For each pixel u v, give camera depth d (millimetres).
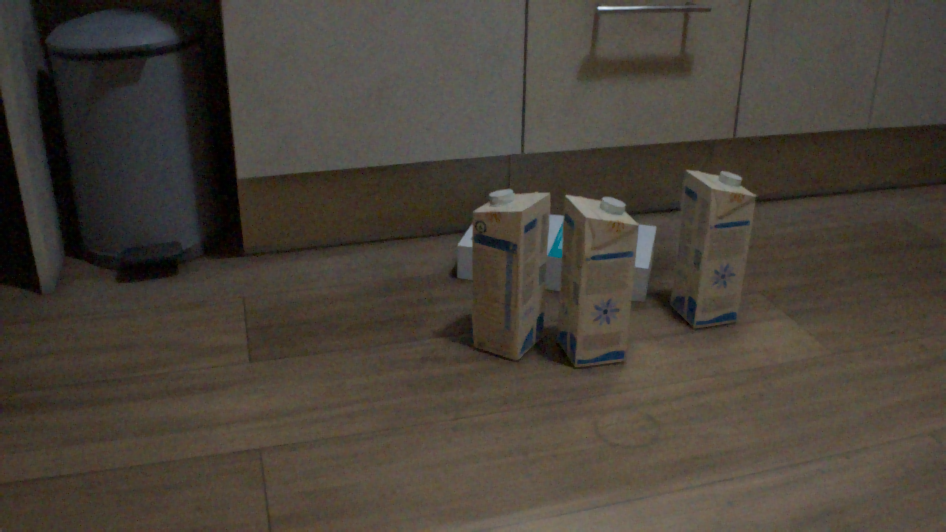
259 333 1211
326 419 1032
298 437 999
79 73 1253
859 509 886
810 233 1541
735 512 886
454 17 1308
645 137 1483
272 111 1293
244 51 1244
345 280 1360
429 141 1381
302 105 1301
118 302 1288
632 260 1084
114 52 1216
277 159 1326
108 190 1330
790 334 1217
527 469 952
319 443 990
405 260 1426
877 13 1505
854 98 1568
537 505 899
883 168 1739
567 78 1399
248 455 968
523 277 1103
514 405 1062
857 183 1736
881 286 1353
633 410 1052
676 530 864
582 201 1098
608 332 1121
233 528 861
